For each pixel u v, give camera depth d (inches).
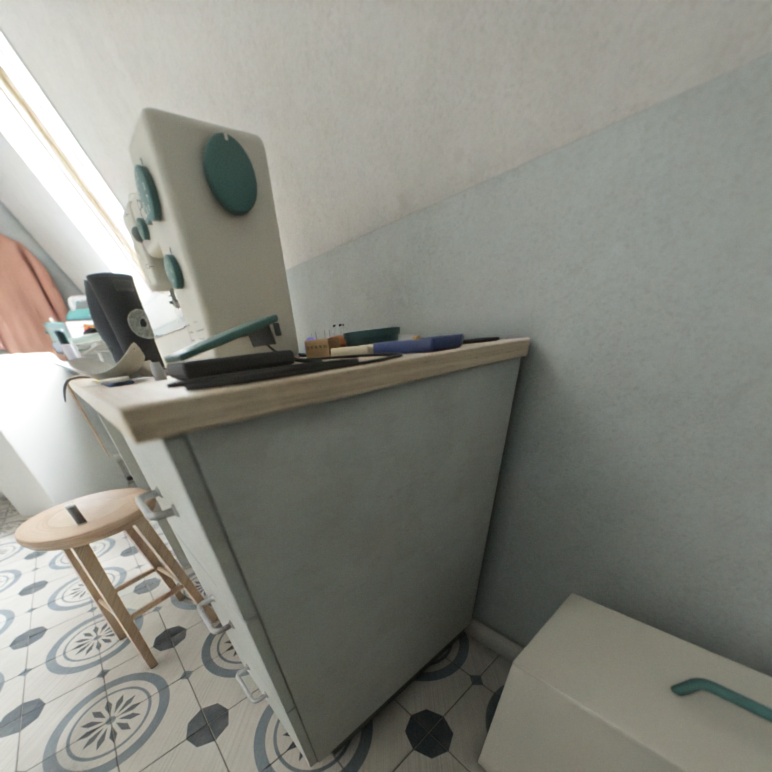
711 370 15.19
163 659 38.79
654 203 14.31
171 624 43.79
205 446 10.39
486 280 20.57
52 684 37.24
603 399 18.74
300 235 29.72
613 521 21.16
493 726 22.25
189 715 32.38
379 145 20.50
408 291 24.89
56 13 29.10
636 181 14.42
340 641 20.24
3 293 88.31
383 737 28.83
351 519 16.31
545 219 17.22
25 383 67.47
